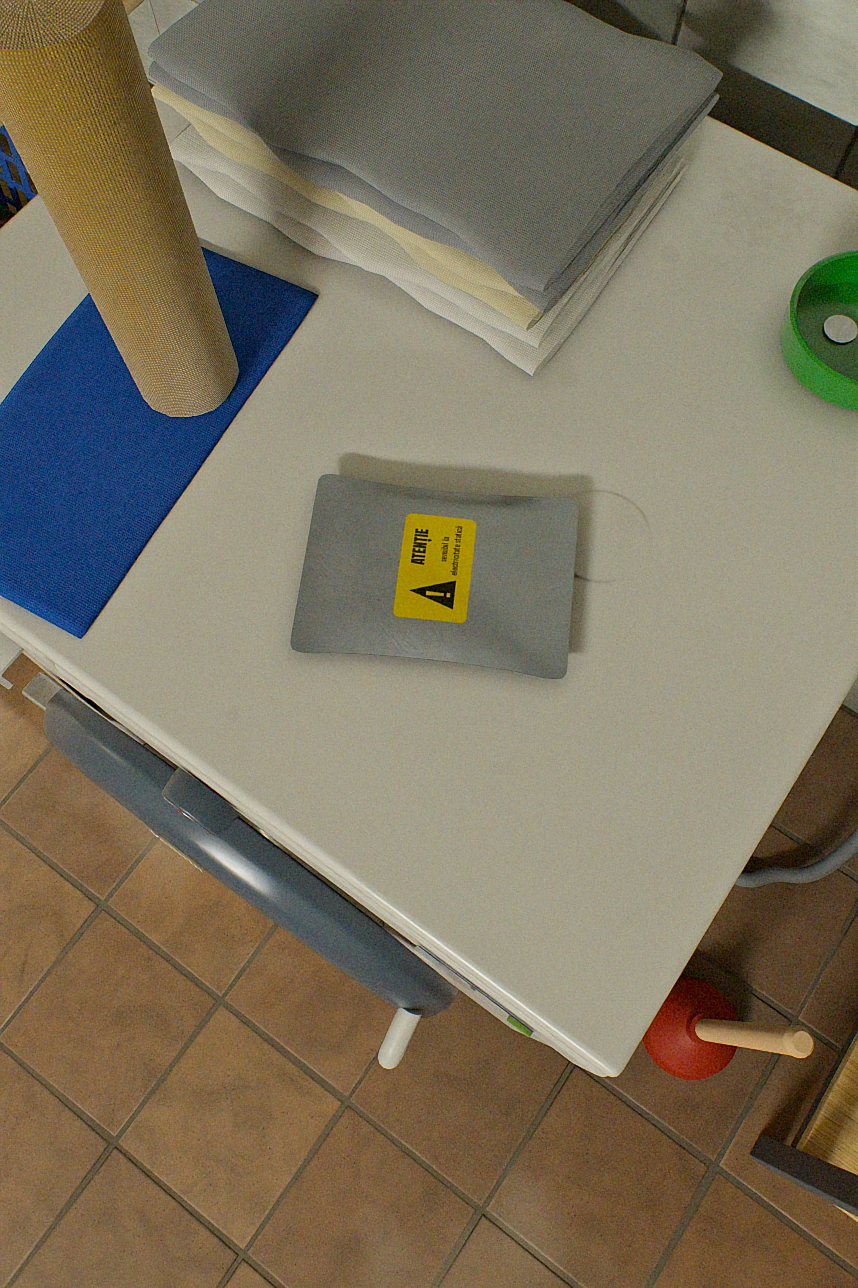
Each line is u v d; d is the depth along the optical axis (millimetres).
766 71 716
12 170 1441
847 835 1345
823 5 655
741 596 548
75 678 546
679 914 490
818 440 582
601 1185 1202
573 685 531
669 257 629
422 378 599
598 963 482
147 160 425
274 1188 1203
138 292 482
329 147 556
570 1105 1232
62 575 552
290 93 569
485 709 527
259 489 573
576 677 533
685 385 596
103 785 718
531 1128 1225
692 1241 1181
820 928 1303
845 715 1403
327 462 579
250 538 563
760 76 722
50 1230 1190
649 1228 1186
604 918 490
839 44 669
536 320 574
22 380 596
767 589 550
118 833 1352
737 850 501
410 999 755
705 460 578
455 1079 1242
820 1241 1181
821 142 734
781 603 547
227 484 575
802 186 648
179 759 546
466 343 607
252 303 614
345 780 514
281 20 589
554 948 485
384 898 494
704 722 524
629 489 572
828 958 1291
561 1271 1172
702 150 659
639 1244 1180
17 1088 1243
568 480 574
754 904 1314
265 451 582
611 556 557
